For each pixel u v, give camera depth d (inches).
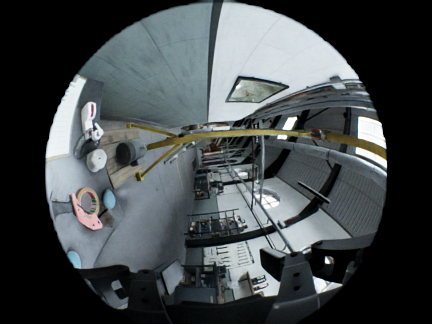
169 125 90.88
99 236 6.62
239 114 83.29
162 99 31.35
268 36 4.88
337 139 22.89
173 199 101.67
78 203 3.93
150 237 48.44
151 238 49.03
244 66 16.96
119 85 11.78
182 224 112.30
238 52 11.54
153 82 18.14
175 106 43.48
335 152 74.83
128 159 22.03
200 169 311.76
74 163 4.44
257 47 8.96
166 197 86.00
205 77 22.34
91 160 6.93
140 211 46.87
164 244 61.24
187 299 32.52
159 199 72.67
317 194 68.19
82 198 5.53
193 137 45.17
